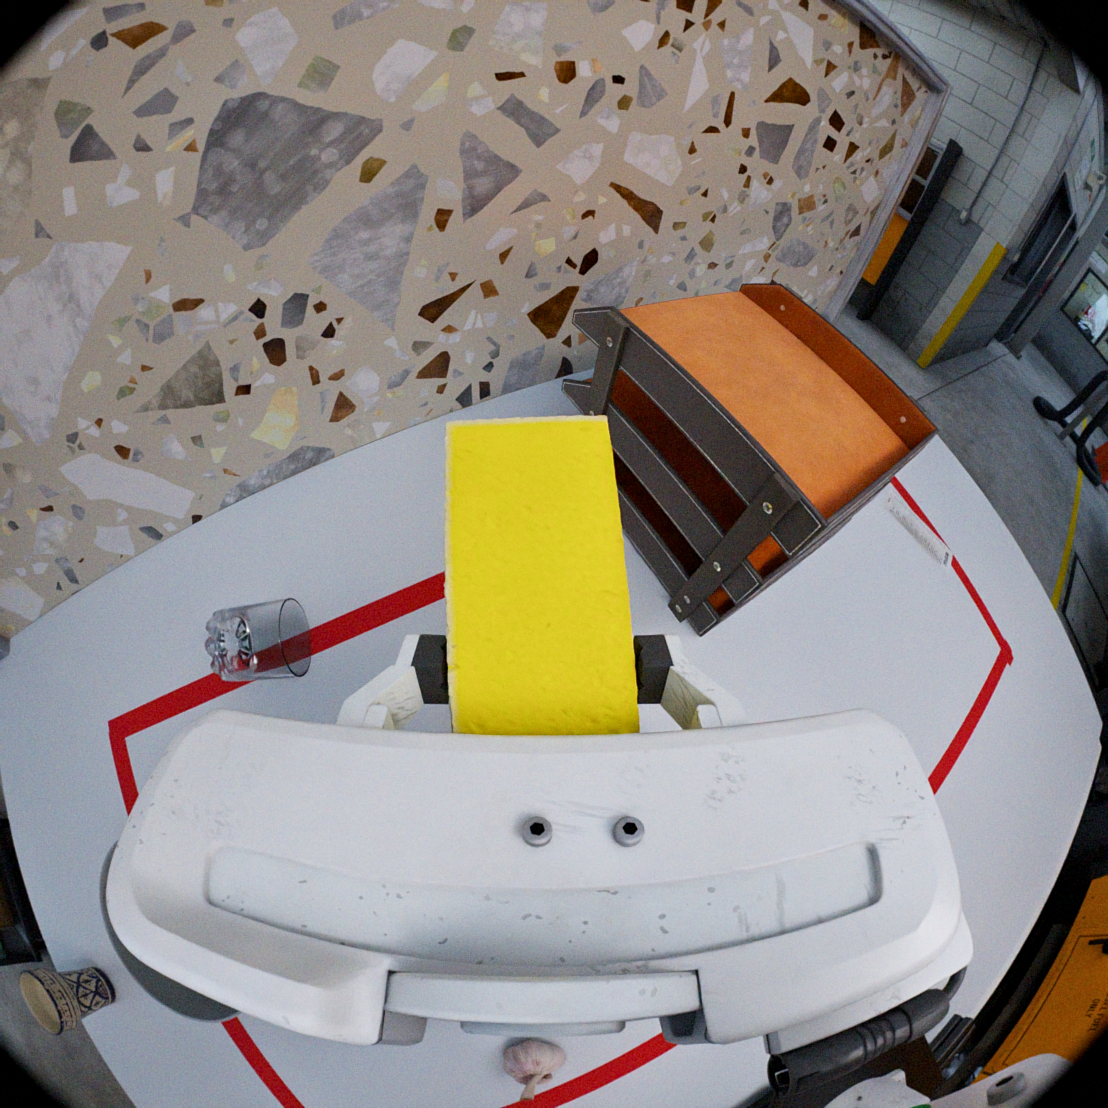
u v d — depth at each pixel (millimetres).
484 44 216
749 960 54
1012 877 327
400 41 188
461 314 483
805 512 288
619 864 74
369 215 325
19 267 139
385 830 78
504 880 71
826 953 51
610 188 411
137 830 60
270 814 77
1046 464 2349
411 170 305
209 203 229
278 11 117
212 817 73
